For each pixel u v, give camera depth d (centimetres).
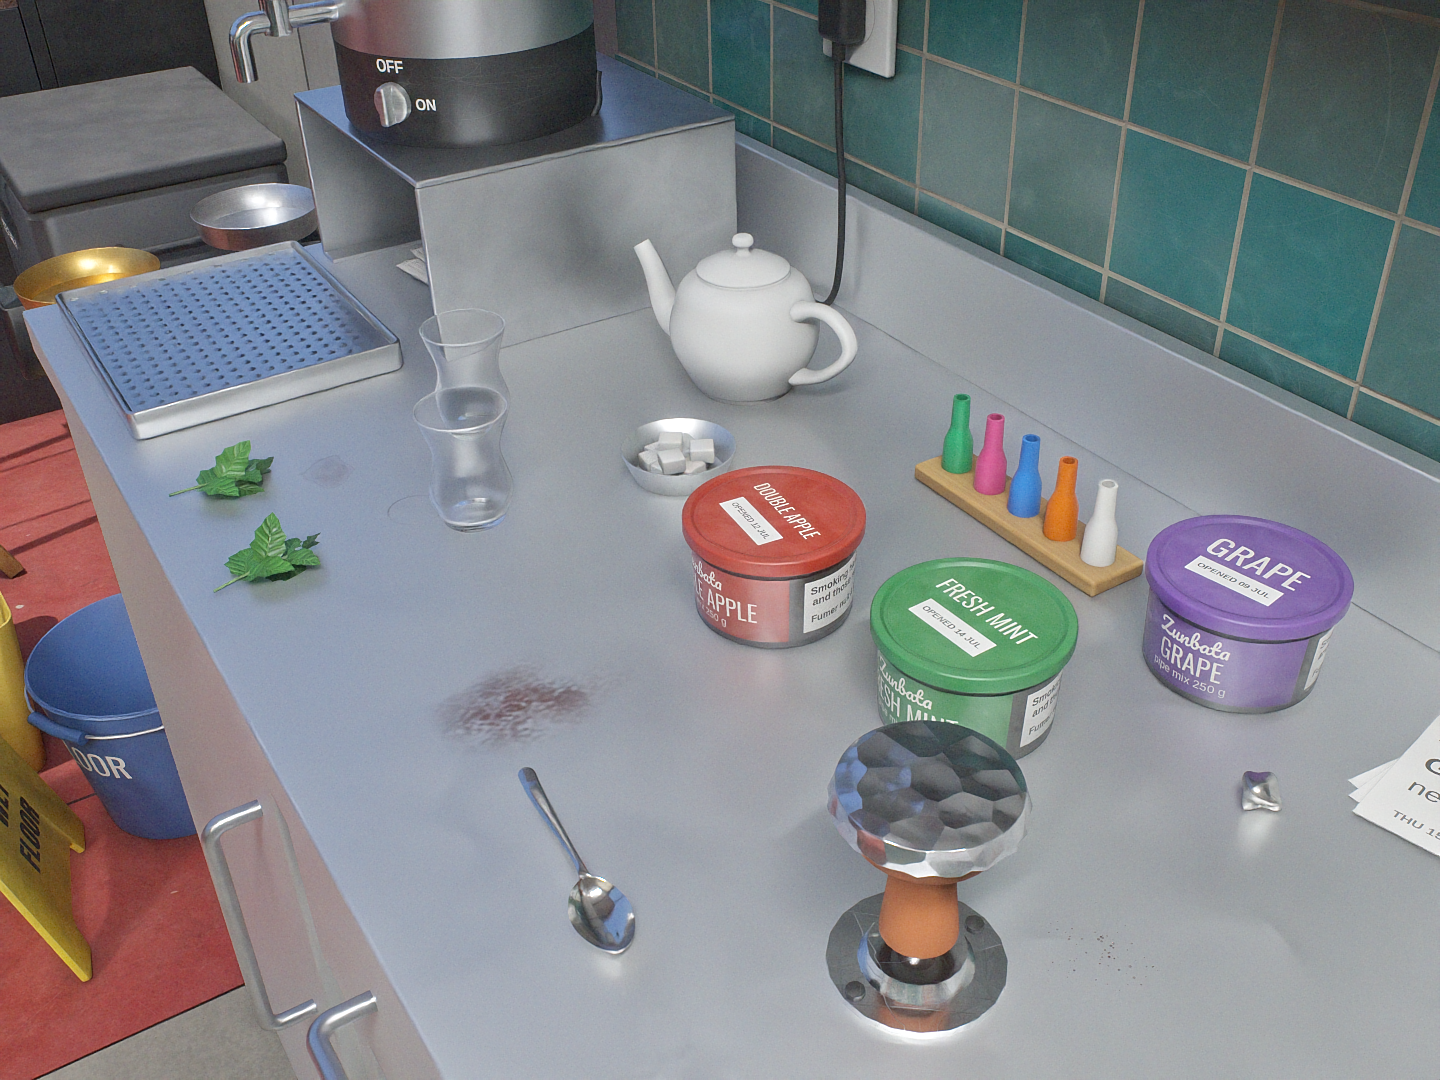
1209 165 86.0
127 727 179.9
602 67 129.4
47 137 240.4
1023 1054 59.4
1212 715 76.7
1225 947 63.7
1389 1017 60.5
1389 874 67.1
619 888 67.4
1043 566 88.6
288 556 89.9
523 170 109.3
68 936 174.9
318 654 82.8
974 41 99.8
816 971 63.1
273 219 228.1
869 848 55.3
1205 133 85.5
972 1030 60.4
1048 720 74.2
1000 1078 58.4
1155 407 93.3
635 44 140.4
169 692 128.4
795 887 67.2
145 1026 170.2
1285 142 81.0
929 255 108.3
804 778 73.3
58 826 188.7
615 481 98.1
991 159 102.2
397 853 69.6
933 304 109.8
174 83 265.6
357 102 112.5
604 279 117.8
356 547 92.0
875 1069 58.9
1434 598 79.7
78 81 273.6
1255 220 84.4
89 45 271.7
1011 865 68.1
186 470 100.6
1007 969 63.0
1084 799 71.6
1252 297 86.4
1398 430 80.6
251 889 120.4
